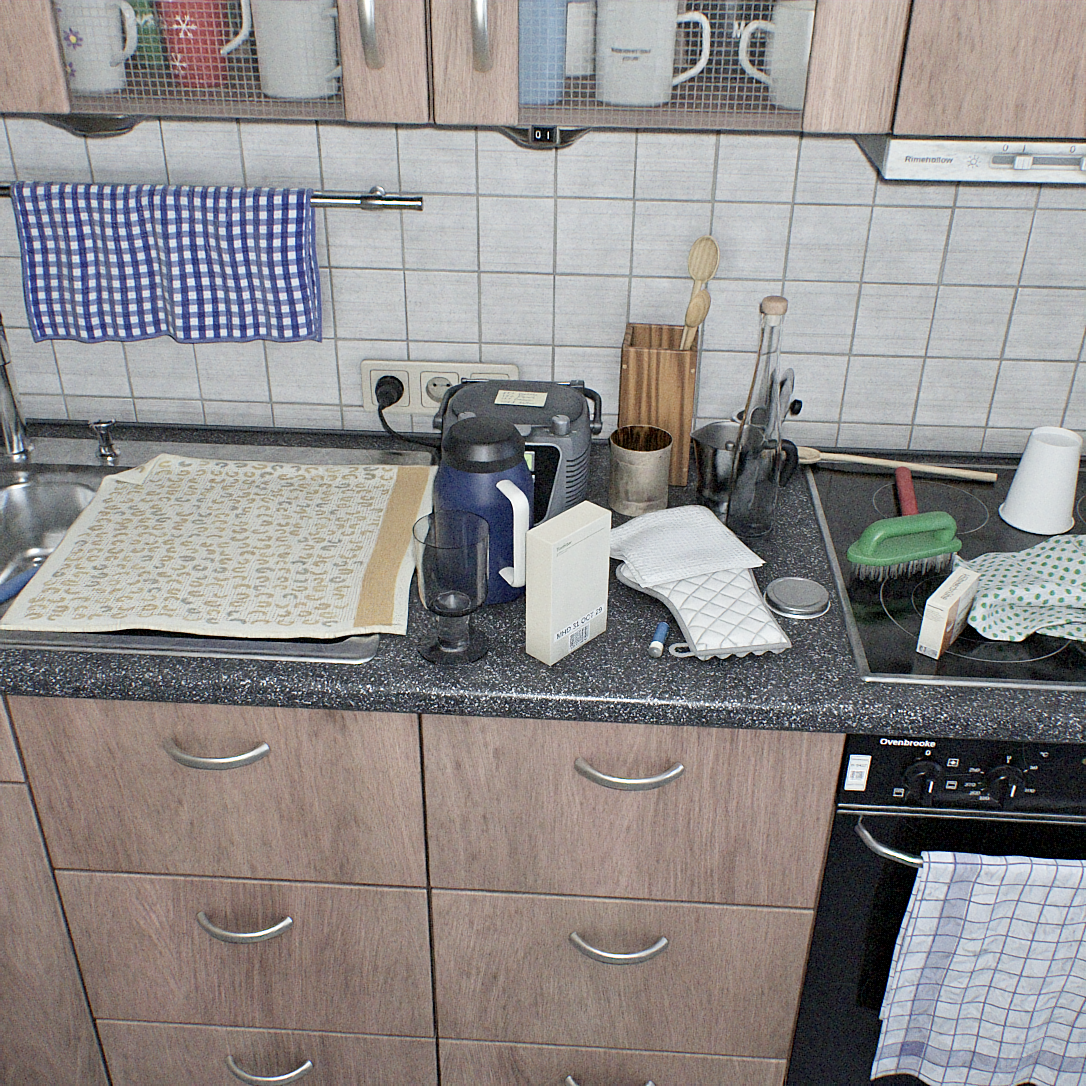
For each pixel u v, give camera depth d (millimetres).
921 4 1105
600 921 1408
